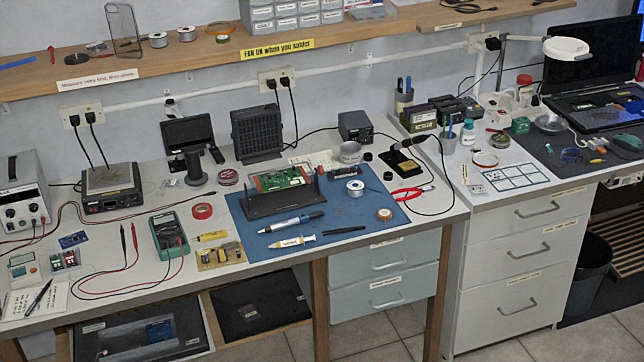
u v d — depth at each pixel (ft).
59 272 5.298
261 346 7.696
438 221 5.731
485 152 6.549
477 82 7.293
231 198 6.087
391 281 6.076
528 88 7.347
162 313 7.440
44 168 6.393
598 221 8.841
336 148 6.774
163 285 5.156
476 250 6.310
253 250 5.453
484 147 6.679
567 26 7.061
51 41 5.751
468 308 6.786
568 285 7.170
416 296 6.324
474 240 6.218
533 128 6.939
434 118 6.979
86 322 7.473
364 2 6.295
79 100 6.132
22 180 5.611
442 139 6.472
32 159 5.894
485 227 6.167
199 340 7.081
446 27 6.252
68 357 7.053
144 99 6.308
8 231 5.736
